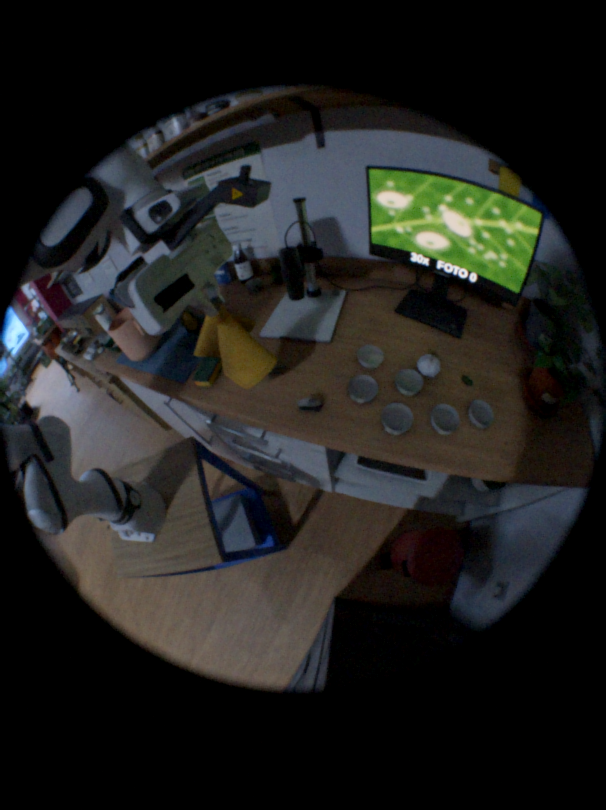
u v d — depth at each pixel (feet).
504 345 1.482
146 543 1.400
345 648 1.073
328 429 1.316
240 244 2.265
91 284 4.236
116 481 1.254
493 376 1.326
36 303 8.816
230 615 2.490
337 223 1.949
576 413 0.923
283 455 2.363
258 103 0.656
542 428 0.988
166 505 1.629
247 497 3.467
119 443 5.046
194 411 2.367
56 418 0.892
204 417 2.327
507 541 1.606
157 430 5.142
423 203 1.151
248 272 2.526
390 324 1.790
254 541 2.732
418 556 1.971
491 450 1.030
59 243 0.318
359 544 3.152
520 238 0.807
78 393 6.989
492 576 1.495
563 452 0.823
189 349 1.988
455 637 1.031
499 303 1.788
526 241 0.783
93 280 4.017
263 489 3.993
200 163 1.551
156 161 1.219
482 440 1.082
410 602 2.301
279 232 2.232
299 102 0.708
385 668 0.691
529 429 1.020
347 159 1.321
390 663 0.766
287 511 3.689
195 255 0.817
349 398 1.421
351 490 3.526
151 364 1.975
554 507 1.054
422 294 1.961
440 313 1.756
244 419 1.481
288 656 1.913
